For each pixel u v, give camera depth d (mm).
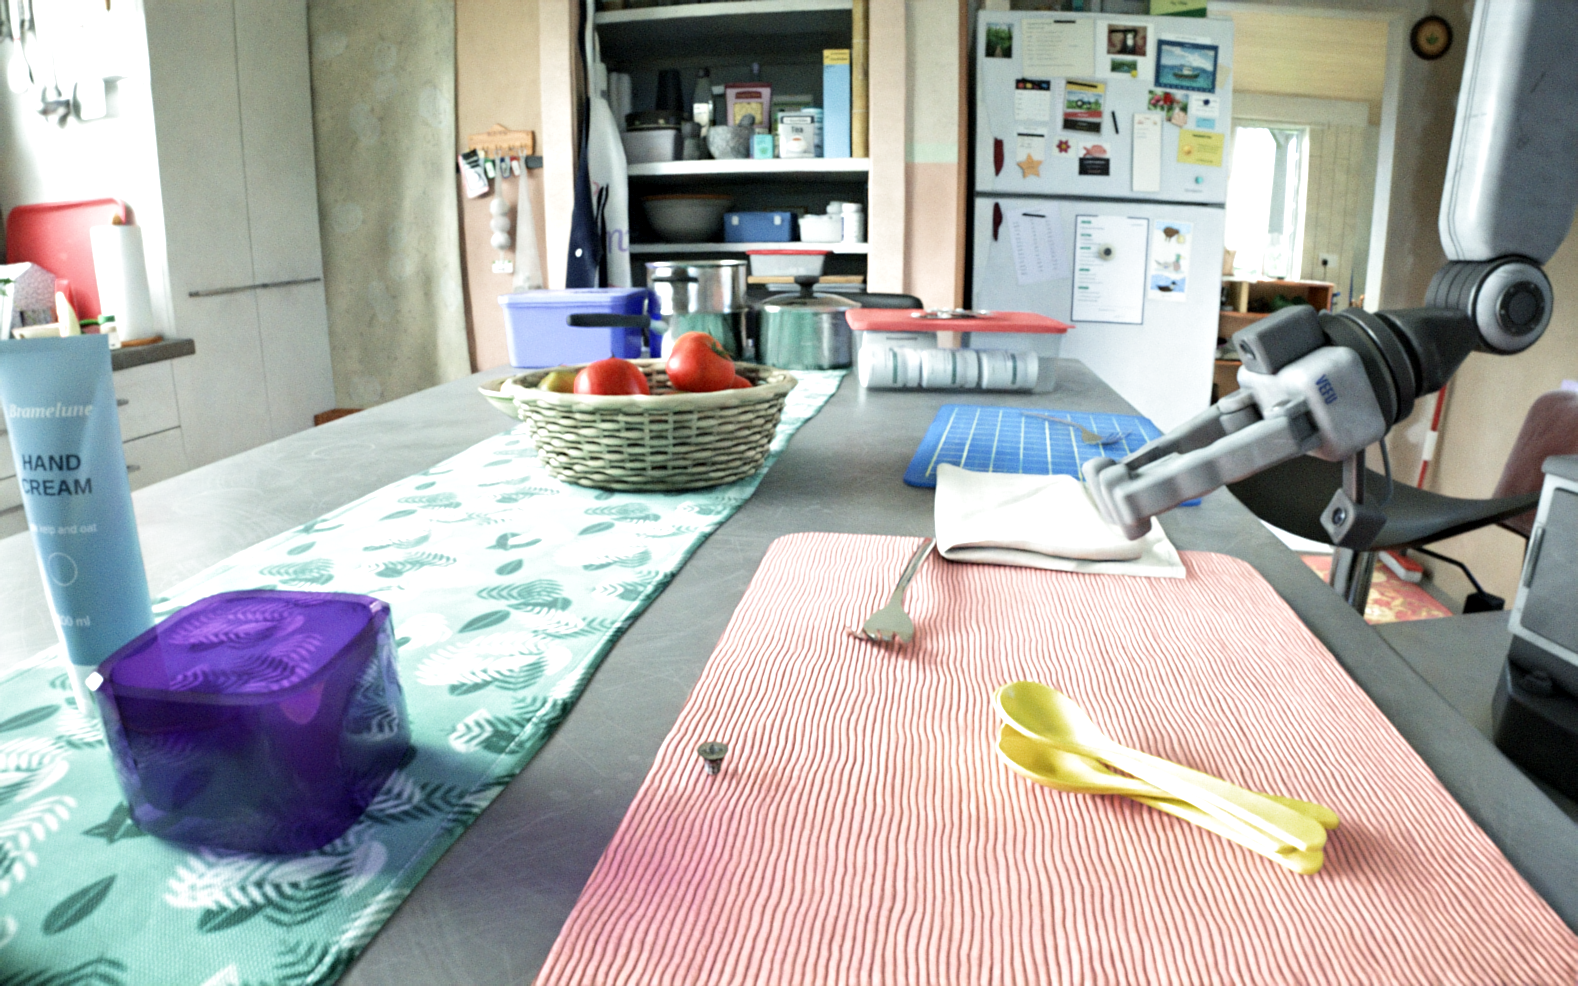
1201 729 346
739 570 540
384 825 295
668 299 1326
